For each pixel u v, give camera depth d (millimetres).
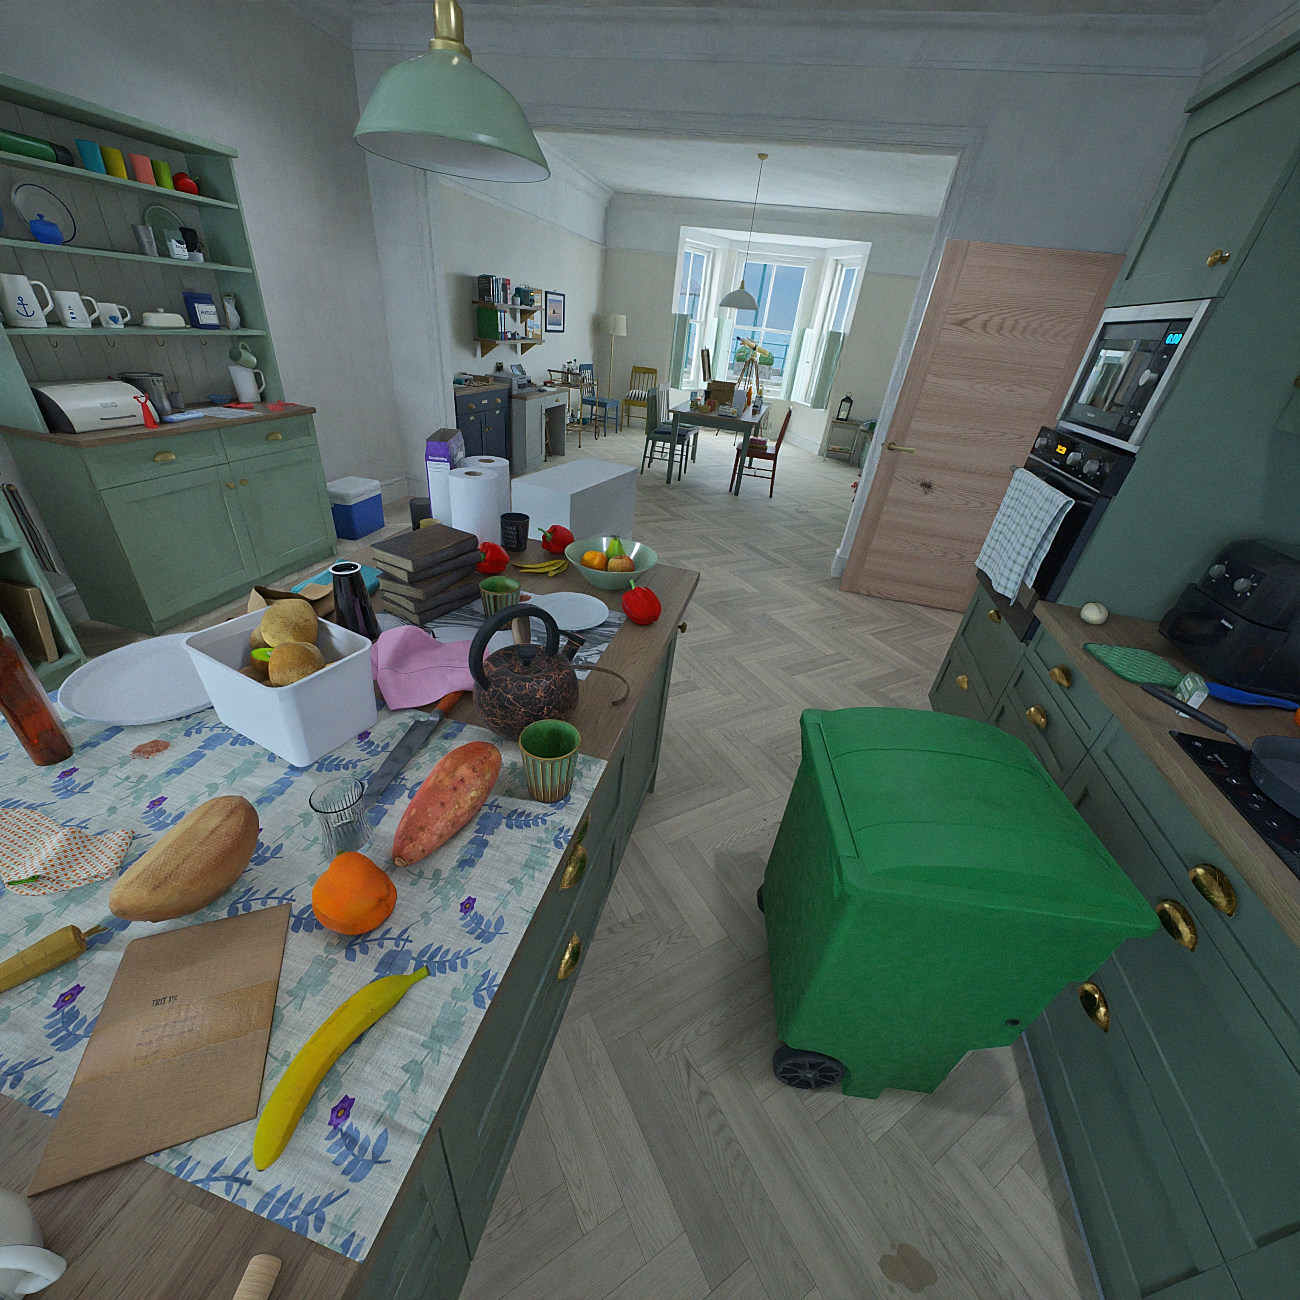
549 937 982
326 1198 436
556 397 5991
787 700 2688
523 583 1426
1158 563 1561
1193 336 1330
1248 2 2222
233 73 2780
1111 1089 1078
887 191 5742
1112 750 1287
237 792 765
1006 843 944
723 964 1546
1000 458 3299
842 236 7013
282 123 3068
